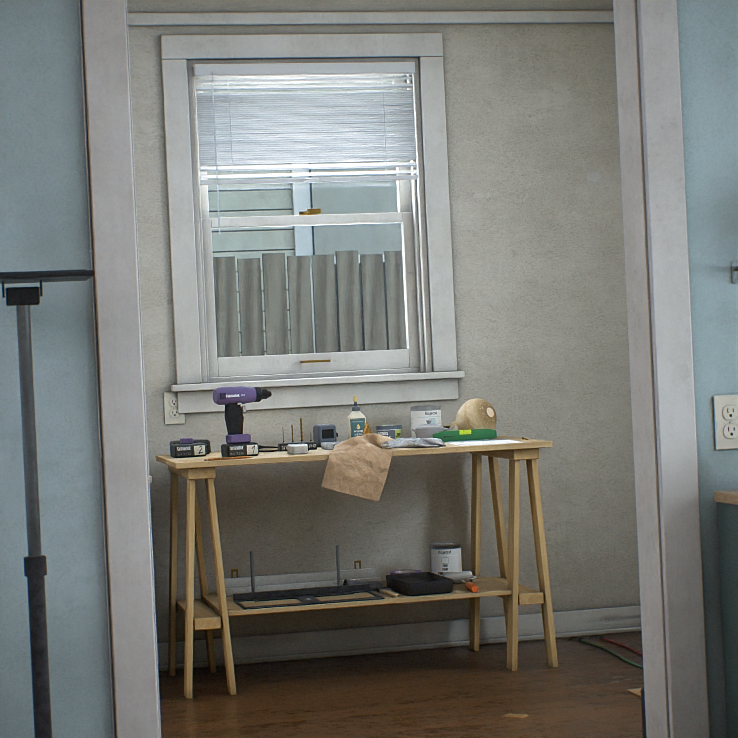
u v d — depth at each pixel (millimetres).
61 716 3630
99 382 3649
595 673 6135
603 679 6019
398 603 6800
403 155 6793
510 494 6296
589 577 6960
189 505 6017
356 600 6152
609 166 6984
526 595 6269
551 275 6932
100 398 3641
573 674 6136
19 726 3612
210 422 6653
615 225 6988
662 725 3926
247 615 6679
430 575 6475
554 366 6934
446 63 6848
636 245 3944
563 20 6926
